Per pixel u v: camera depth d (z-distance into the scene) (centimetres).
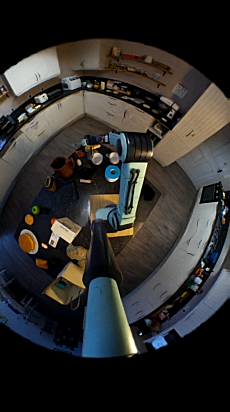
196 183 165.8
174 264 111.9
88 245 64.7
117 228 34.6
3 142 71.7
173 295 58.2
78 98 115.2
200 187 159.4
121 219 29.2
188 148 89.9
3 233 137.1
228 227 55.7
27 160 145.0
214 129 29.3
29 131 101.5
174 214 164.9
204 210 118.0
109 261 10.3
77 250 57.6
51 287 45.1
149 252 153.1
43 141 148.2
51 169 162.7
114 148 174.3
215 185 104.5
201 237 94.2
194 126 54.2
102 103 119.5
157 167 175.0
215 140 53.2
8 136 73.5
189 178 179.6
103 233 25.3
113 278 8.6
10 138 76.1
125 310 90.1
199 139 62.0
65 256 62.4
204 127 41.6
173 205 167.1
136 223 68.5
